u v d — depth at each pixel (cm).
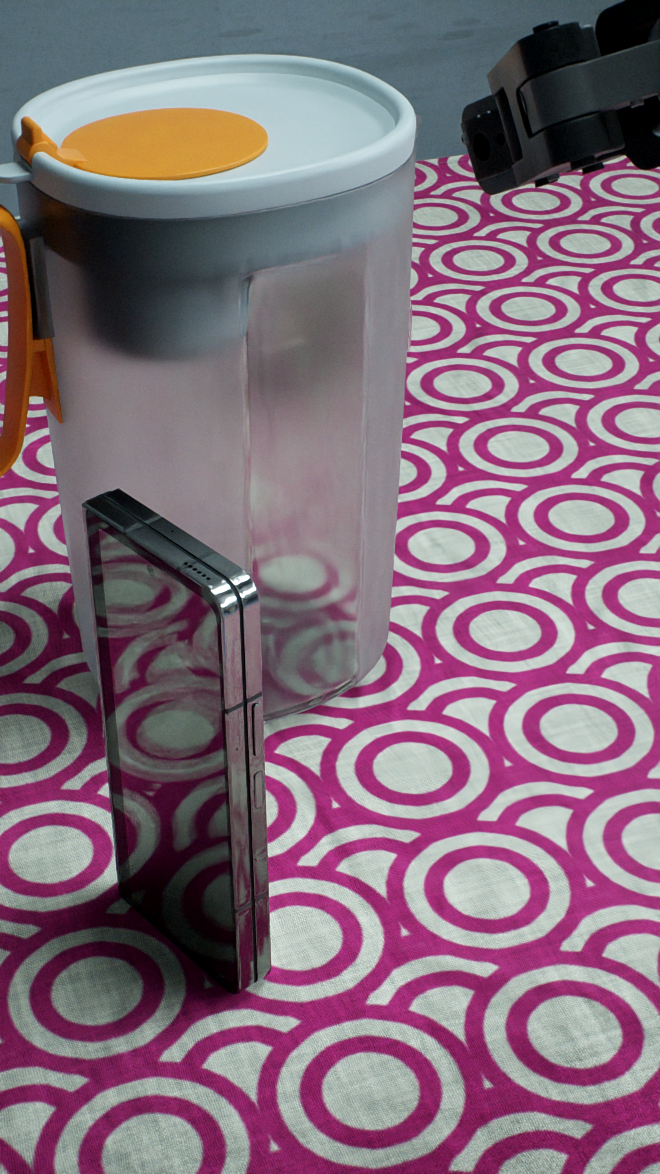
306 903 61.3
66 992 58.0
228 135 60.1
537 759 67.5
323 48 175.9
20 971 58.8
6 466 62.3
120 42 168.8
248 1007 57.4
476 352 94.7
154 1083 55.0
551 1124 53.6
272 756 67.7
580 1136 53.3
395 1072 55.3
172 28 169.8
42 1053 55.9
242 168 58.3
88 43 167.8
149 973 58.7
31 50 166.3
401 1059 55.7
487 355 94.4
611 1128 53.5
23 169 57.8
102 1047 56.1
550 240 106.5
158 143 59.5
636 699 70.4
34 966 58.9
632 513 81.6
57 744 68.3
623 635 73.9
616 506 82.1
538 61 33.7
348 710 69.9
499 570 77.9
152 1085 54.9
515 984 58.2
